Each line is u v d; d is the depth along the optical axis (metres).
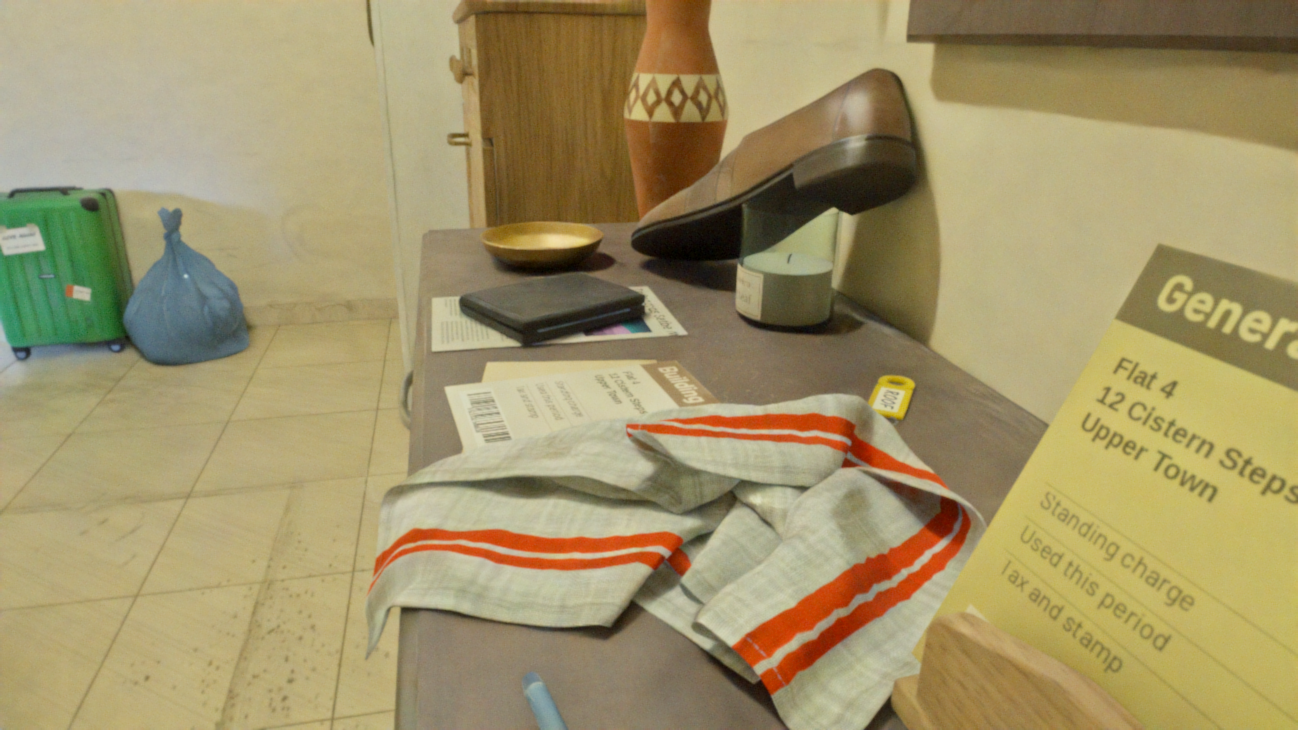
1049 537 0.240
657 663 0.282
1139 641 0.207
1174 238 0.395
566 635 0.295
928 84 0.588
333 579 1.634
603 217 1.149
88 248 2.618
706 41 0.809
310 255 3.021
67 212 2.566
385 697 1.341
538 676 0.267
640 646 0.290
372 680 1.377
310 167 2.915
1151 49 0.398
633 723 0.257
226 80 2.754
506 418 0.457
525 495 0.376
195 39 2.690
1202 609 0.196
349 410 2.378
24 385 2.511
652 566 0.315
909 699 0.253
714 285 0.722
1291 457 0.190
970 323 0.561
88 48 2.624
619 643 0.291
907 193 0.627
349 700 1.333
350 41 2.803
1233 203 0.362
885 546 0.337
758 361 0.552
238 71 2.754
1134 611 0.211
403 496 0.389
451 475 0.384
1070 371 0.471
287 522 1.823
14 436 2.184
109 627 1.481
